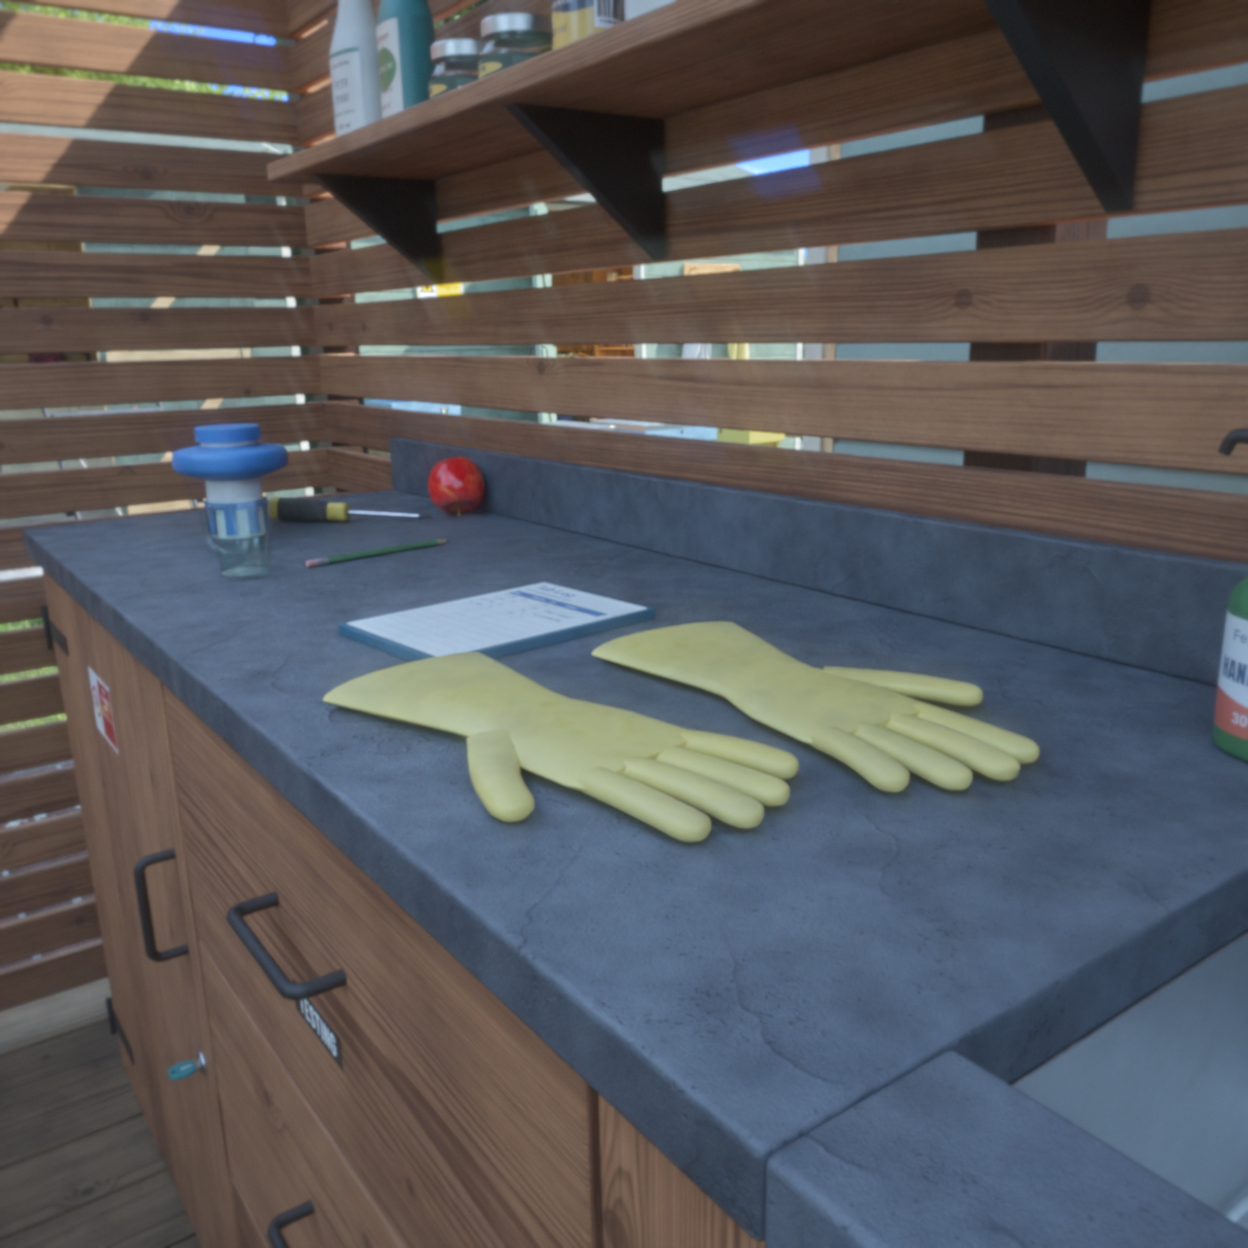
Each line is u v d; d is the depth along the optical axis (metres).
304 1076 0.777
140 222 1.732
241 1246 1.089
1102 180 0.709
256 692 0.745
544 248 1.298
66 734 1.820
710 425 1.109
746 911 0.451
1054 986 0.400
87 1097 1.711
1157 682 0.724
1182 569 0.717
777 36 0.782
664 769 0.554
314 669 0.793
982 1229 0.290
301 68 1.782
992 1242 0.286
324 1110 0.749
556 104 0.999
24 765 1.792
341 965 0.661
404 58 1.226
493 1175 0.522
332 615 0.946
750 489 1.077
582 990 0.399
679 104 1.011
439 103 1.053
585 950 0.425
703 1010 0.386
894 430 0.920
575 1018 0.398
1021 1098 0.339
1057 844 0.503
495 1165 0.518
